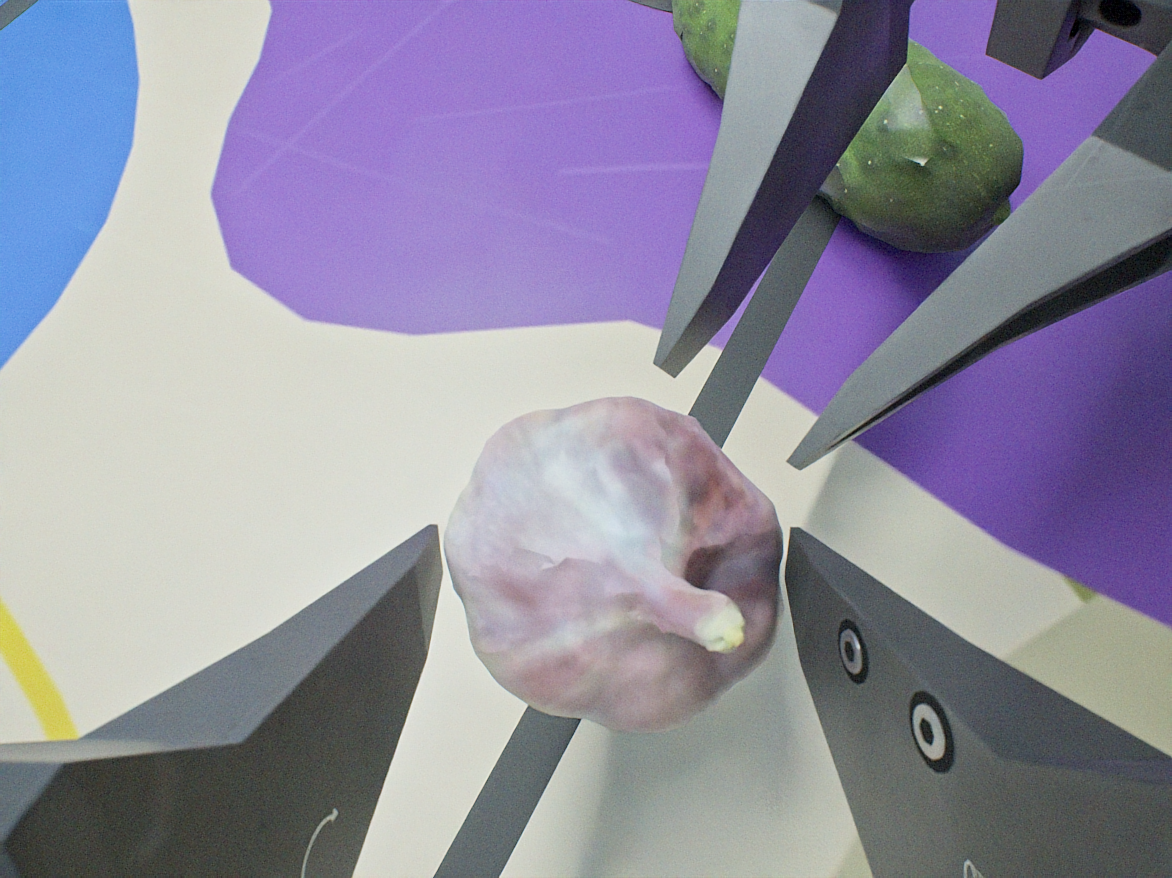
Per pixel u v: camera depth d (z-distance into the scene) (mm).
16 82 286
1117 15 108
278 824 78
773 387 211
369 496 202
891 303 221
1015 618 180
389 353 222
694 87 265
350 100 271
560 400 212
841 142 137
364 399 216
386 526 198
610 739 173
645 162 251
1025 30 112
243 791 72
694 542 105
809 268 228
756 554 112
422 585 114
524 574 107
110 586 195
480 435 209
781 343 217
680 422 118
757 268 131
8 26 301
